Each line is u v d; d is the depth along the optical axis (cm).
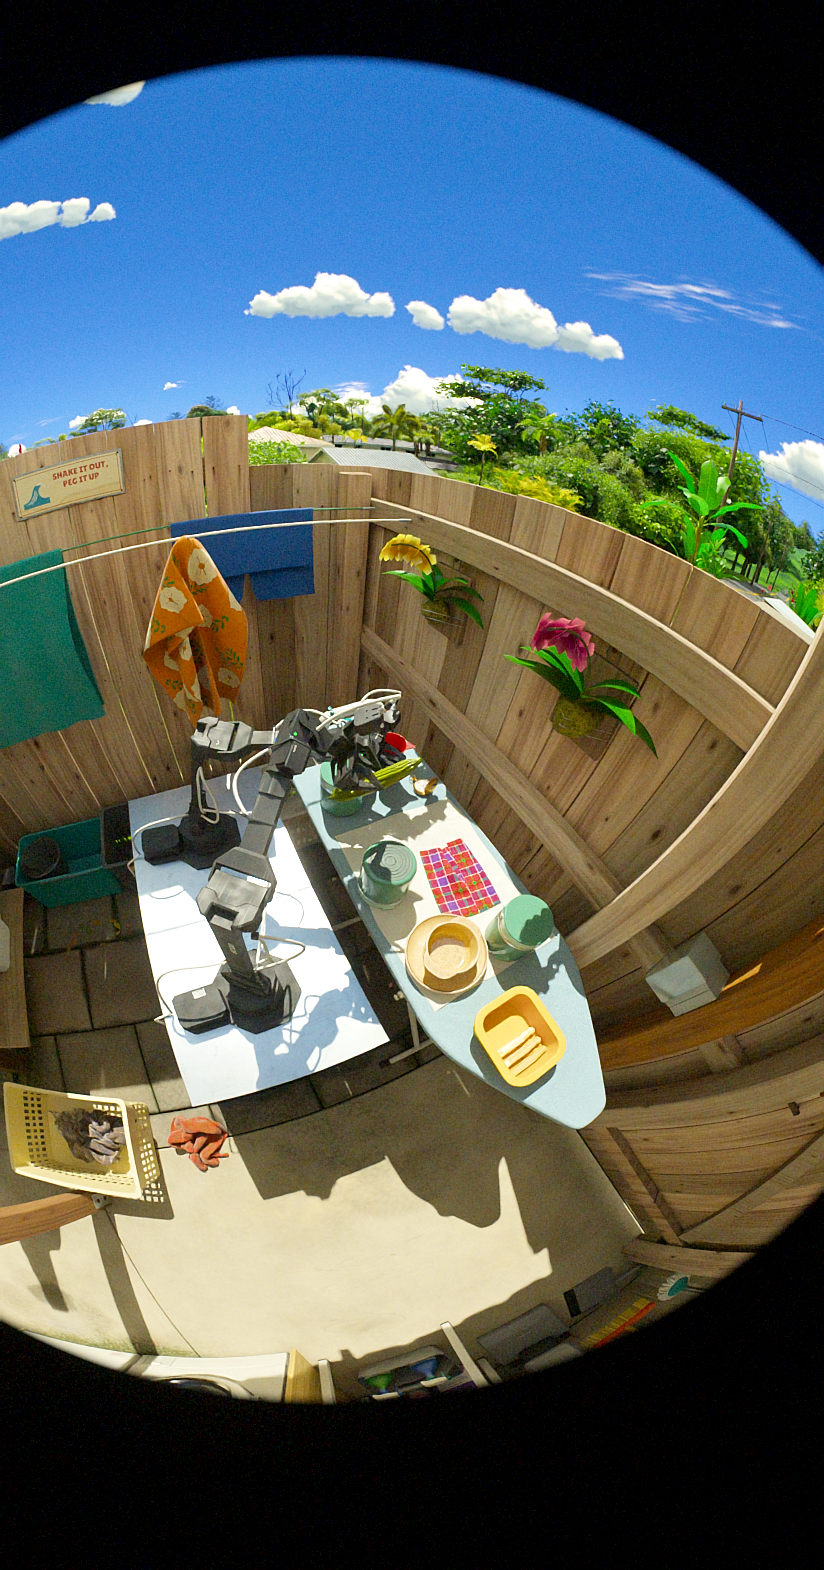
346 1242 48.2
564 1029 52.2
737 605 34.8
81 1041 101.7
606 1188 45.5
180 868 101.1
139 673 132.3
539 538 68.6
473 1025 55.9
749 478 1578.5
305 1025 70.9
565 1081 43.6
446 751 124.2
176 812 116.2
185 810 117.0
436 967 60.6
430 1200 61.6
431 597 100.7
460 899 77.3
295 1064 63.6
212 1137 81.2
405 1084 101.8
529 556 69.1
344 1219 57.1
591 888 71.4
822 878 22.3
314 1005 74.8
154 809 116.4
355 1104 96.2
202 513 106.9
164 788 171.5
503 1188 60.5
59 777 142.1
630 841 63.8
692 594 42.0
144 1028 112.4
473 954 63.7
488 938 67.1
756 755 29.9
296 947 86.1
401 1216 57.0
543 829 84.5
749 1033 28.0
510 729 94.1
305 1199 64.1
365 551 128.7
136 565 108.2
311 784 102.6
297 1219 56.6
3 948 91.4
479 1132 82.6
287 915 92.7
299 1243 47.5
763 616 30.9
